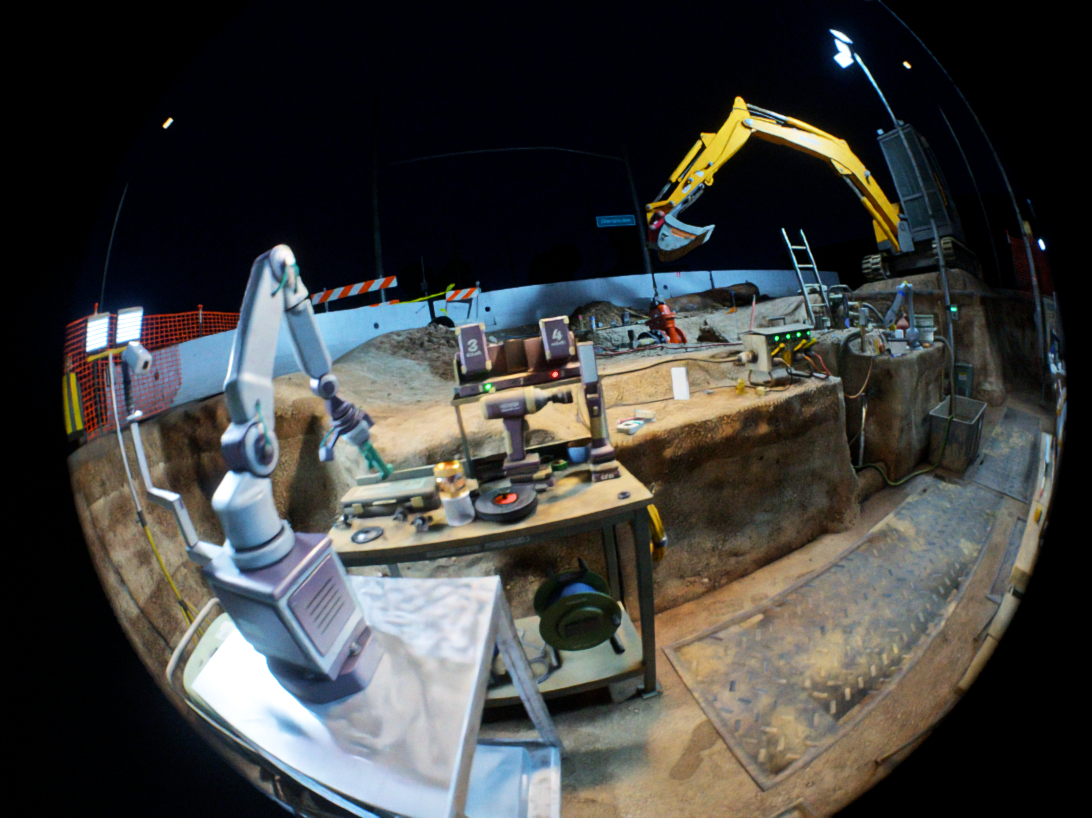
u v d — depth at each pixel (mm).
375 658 415
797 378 1815
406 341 4163
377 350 3867
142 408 1881
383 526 899
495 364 1137
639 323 6079
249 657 335
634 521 917
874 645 787
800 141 3738
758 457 1582
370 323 5399
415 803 161
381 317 5581
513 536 839
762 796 372
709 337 6155
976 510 1022
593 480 1039
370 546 790
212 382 3111
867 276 4308
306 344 560
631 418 1552
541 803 494
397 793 170
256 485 372
